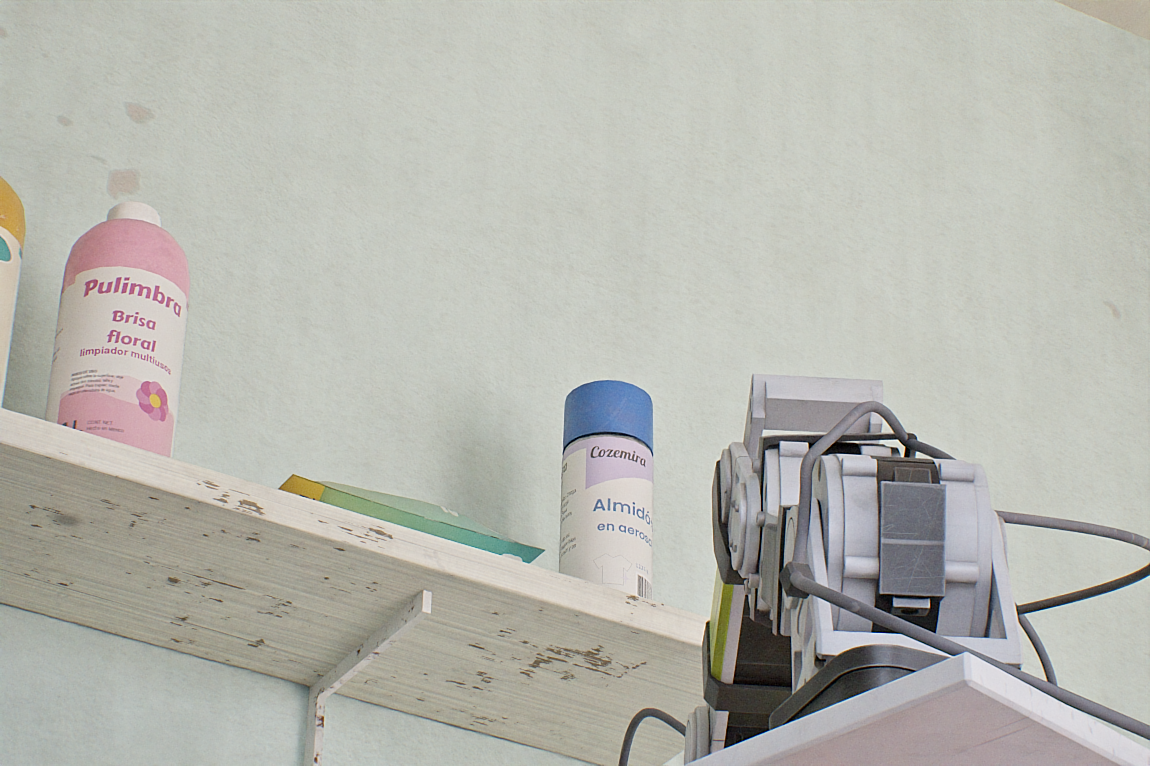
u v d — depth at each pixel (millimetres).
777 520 1413
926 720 1037
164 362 2125
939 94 2890
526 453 2445
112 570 2105
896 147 2827
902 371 2698
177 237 2371
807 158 2761
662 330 2578
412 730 2272
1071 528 1371
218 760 2179
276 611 2149
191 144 2420
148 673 2183
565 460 2321
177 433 2289
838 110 2811
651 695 2243
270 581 2114
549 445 2461
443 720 2282
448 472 2398
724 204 2683
